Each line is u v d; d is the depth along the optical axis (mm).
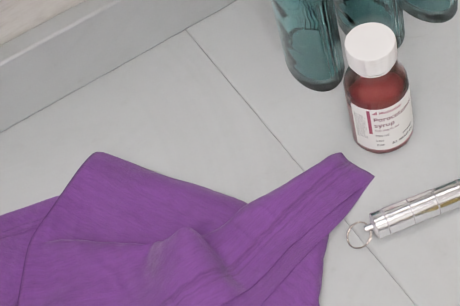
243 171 841
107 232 819
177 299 738
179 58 925
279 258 767
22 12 862
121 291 774
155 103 898
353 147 840
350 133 849
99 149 876
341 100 871
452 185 783
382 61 755
